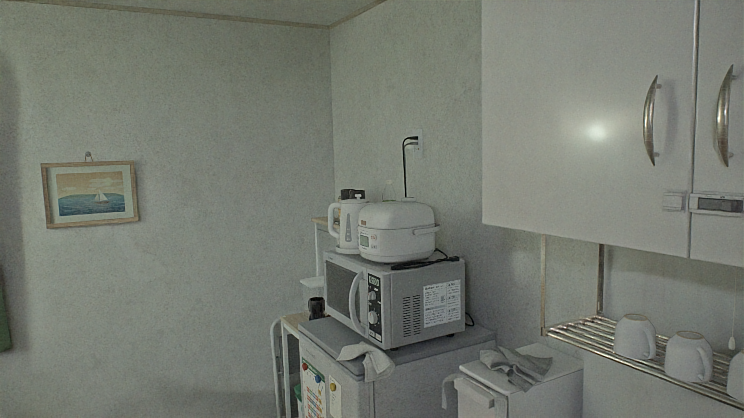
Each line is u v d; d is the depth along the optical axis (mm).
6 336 2209
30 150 2239
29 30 2199
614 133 845
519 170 1038
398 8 2251
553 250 1600
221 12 2527
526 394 1352
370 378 1546
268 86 2729
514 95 1034
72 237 2347
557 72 936
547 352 1560
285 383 2701
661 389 1196
